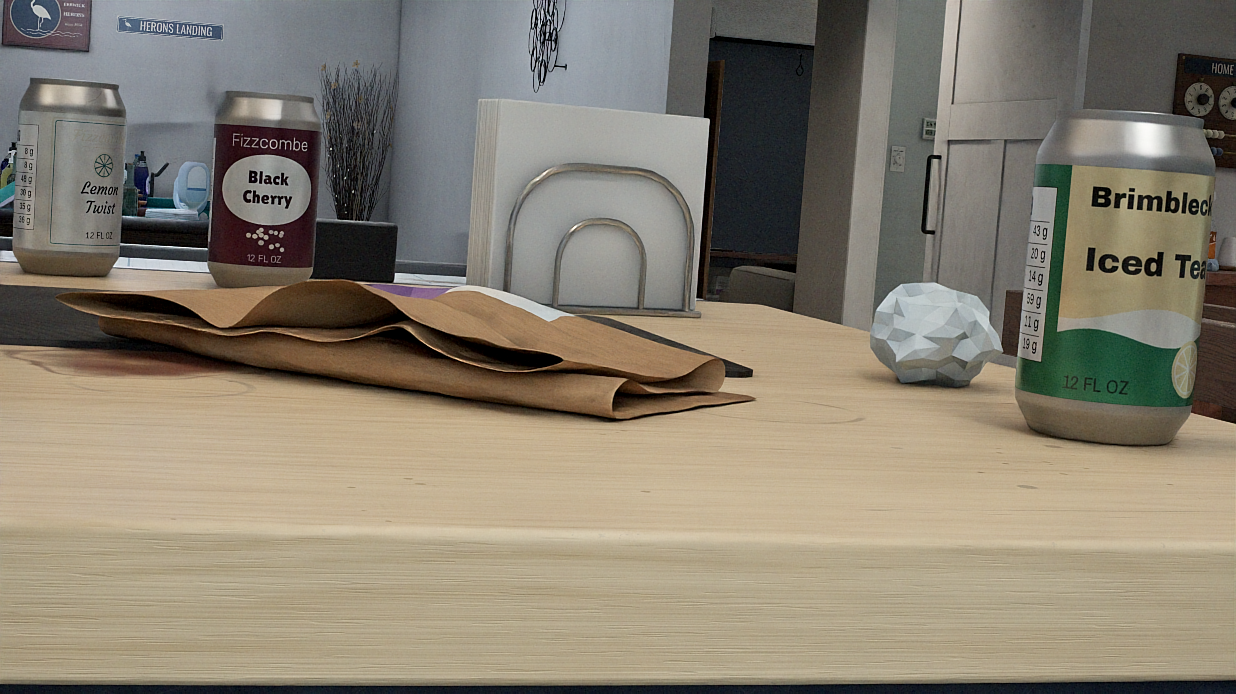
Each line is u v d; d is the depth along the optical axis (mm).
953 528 458
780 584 433
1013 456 603
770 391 748
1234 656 469
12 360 663
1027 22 6022
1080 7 5664
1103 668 459
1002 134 6145
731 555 429
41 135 1090
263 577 401
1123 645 460
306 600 404
